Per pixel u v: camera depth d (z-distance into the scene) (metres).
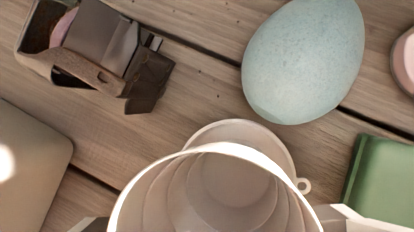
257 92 0.130
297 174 0.174
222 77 0.182
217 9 0.181
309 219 0.083
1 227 0.164
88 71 0.134
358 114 0.176
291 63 0.116
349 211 0.091
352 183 0.157
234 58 0.180
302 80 0.116
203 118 0.185
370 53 0.163
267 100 0.127
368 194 0.138
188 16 0.185
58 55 0.137
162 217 0.122
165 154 0.192
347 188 0.159
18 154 0.154
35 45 0.156
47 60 0.139
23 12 0.212
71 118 0.206
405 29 0.159
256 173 0.175
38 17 0.149
